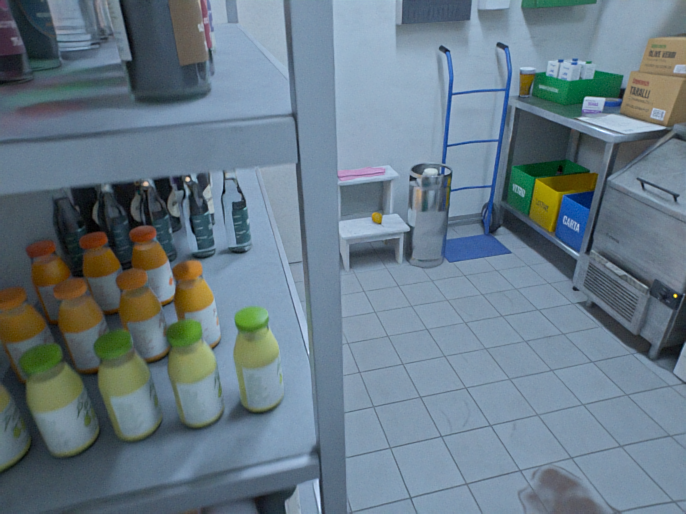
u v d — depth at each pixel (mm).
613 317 2363
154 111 389
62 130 346
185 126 347
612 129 2172
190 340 530
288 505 758
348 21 2515
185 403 562
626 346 2177
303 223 399
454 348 2201
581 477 1618
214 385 570
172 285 817
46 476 537
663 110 2188
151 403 565
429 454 1716
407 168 2999
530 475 1631
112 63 667
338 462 547
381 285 2677
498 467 1662
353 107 2737
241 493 537
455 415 1865
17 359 635
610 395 1927
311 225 396
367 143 2859
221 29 1155
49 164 330
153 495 513
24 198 876
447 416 1862
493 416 1855
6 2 517
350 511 1541
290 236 2830
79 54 783
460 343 2230
